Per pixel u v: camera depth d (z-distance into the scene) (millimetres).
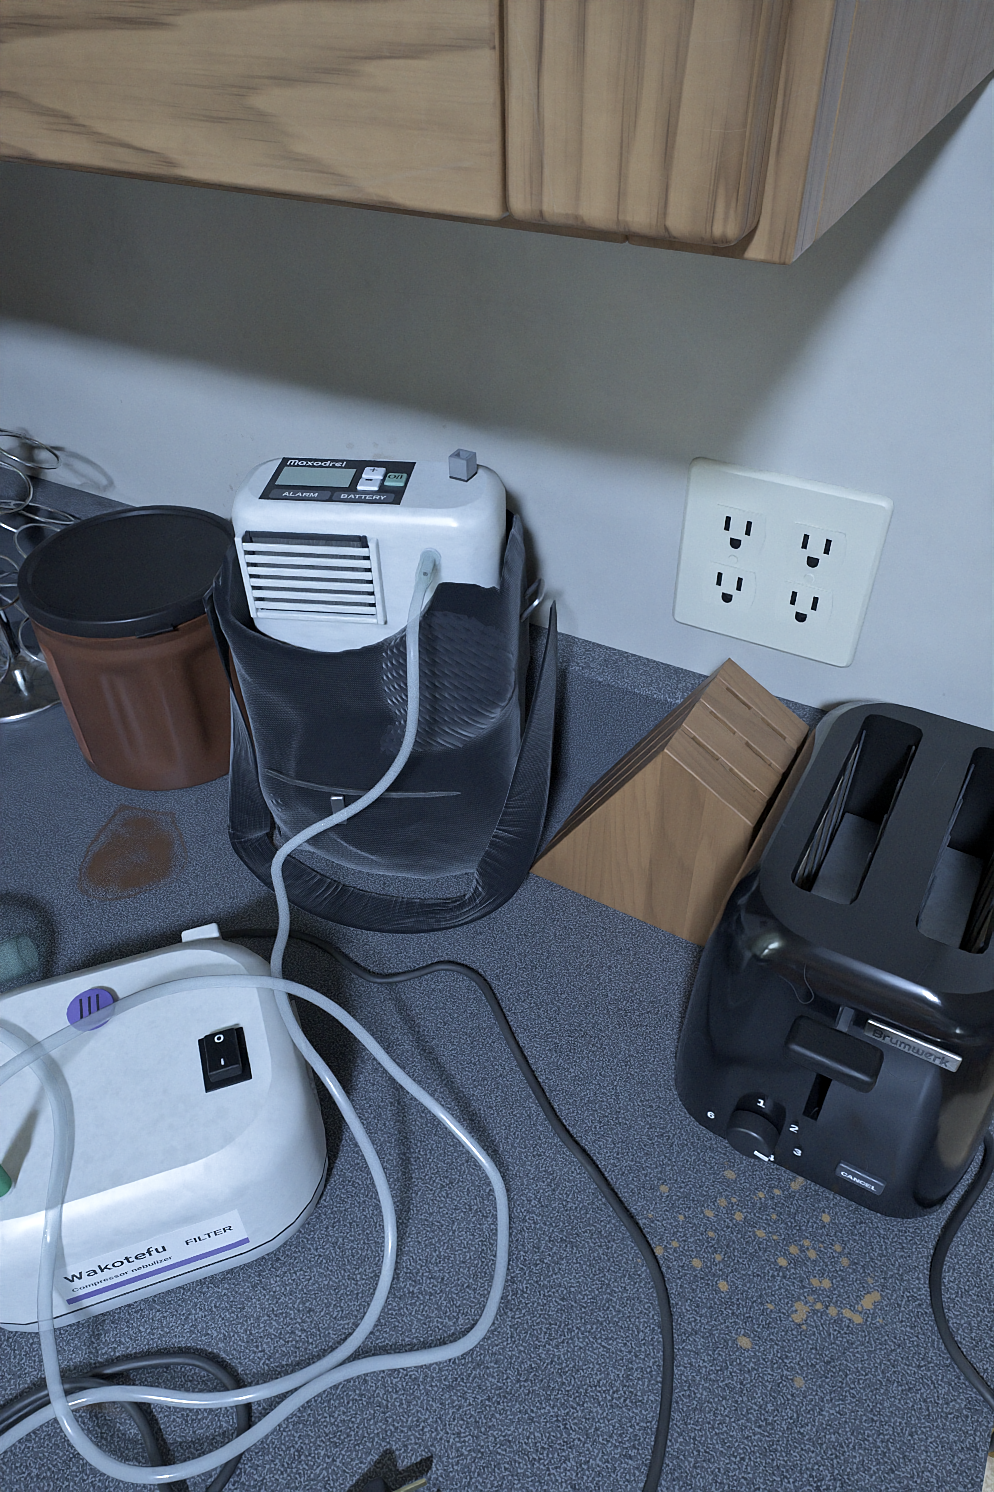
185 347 736
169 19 244
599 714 707
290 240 638
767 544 595
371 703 603
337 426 710
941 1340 470
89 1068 487
